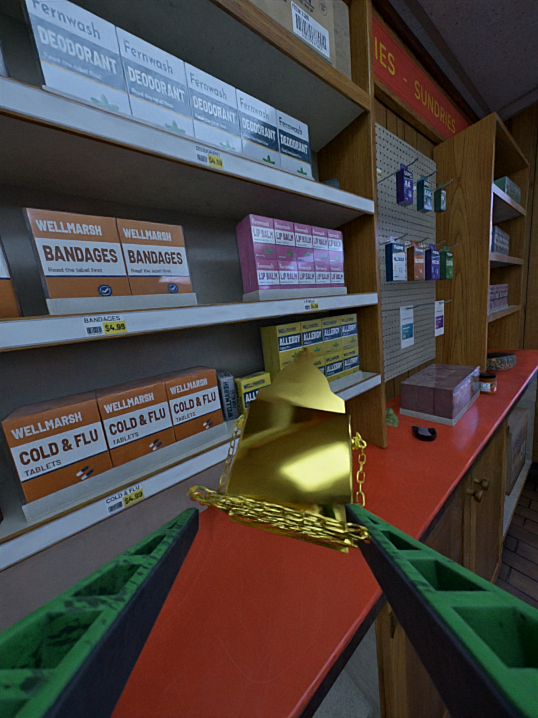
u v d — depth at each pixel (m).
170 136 0.297
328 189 0.470
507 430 0.915
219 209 0.470
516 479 1.439
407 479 0.547
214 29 0.360
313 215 0.557
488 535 0.861
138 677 0.288
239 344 0.557
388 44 0.792
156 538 0.074
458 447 0.639
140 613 0.052
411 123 0.958
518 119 1.392
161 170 0.336
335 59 0.474
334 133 0.600
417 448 0.656
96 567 0.418
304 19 0.425
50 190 0.350
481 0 0.837
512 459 1.328
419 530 0.424
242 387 0.409
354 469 0.603
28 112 0.225
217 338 0.524
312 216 0.562
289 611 0.332
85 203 0.377
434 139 1.073
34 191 0.343
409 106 0.898
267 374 0.440
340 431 0.132
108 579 0.059
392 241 0.742
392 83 0.821
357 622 0.313
